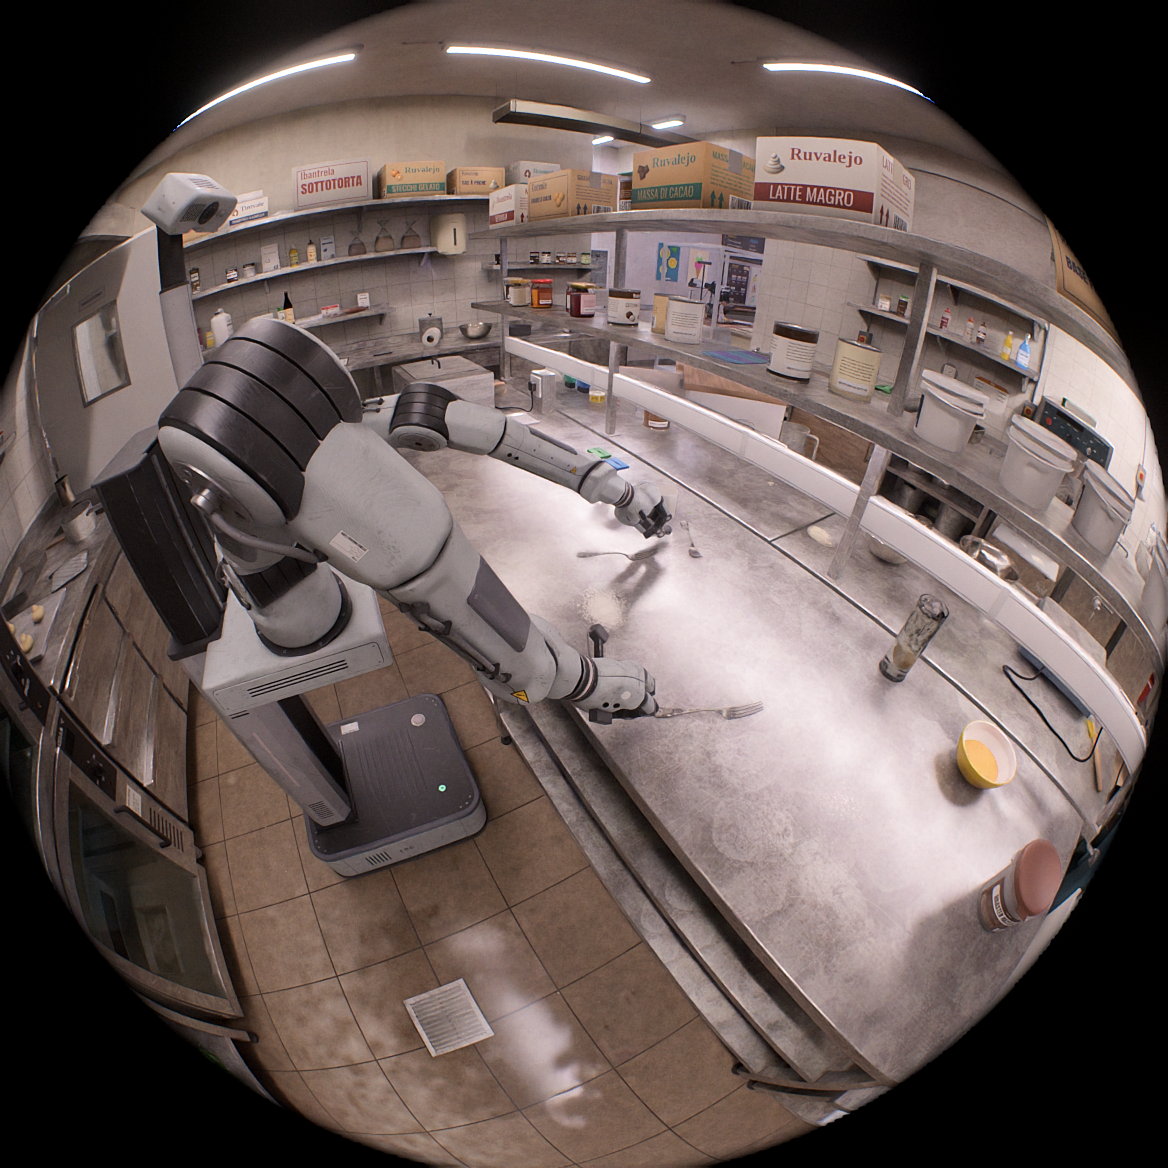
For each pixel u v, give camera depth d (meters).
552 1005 0.952
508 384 2.254
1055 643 0.548
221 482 0.182
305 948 0.990
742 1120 0.574
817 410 0.761
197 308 2.399
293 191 2.059
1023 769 0.573
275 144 1.910
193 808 1.278
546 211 1.282
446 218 2.866
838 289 2.986
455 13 0.901
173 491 0.580
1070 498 1.475
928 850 0.503
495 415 0.721
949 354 2.414
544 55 1.585
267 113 1.597
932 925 0.406
